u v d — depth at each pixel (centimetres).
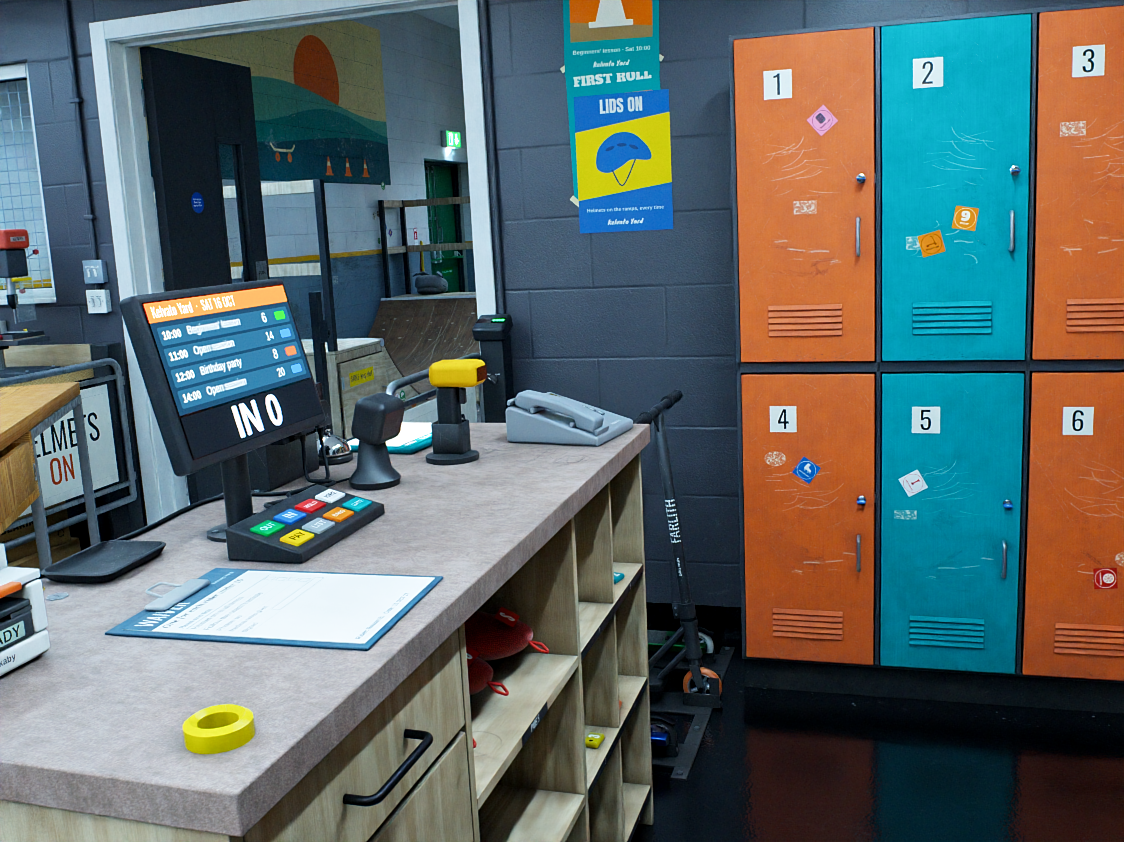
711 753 271.5
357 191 1002.6
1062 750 262.5
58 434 361.1
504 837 174.9
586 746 203.5
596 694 210.9
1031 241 262.4
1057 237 258.6
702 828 238.1
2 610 107.7
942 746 268.2
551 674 175.3
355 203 999.0
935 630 284.8
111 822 89.4
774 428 287.8
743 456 291.8
